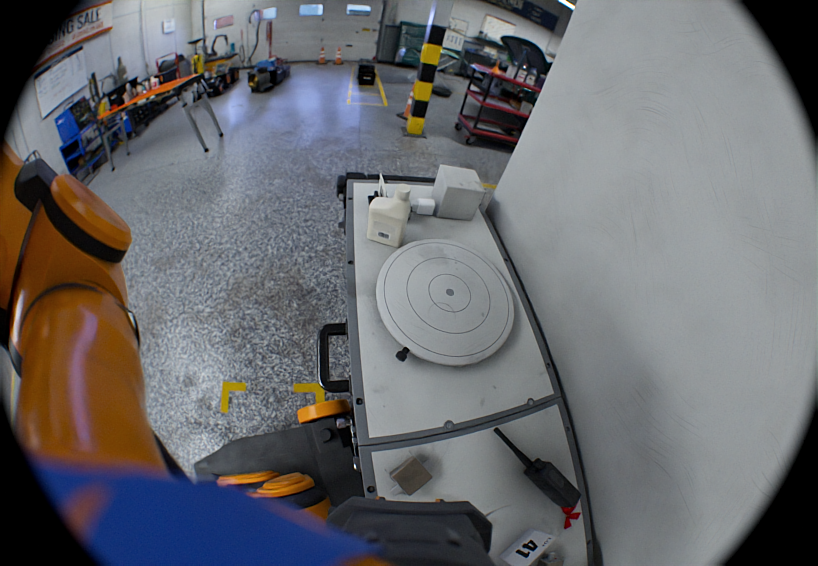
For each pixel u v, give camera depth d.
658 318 0.275
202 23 2.898
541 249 0.570
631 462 0.262
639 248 0.313
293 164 1.830
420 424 0.375
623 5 0.173
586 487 0.342
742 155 0.100
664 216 0.259
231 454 0.581
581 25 0.293
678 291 0.241
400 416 0.378
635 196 0.310
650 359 0.281
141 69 2.010
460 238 0.655
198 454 0.633
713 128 0.135
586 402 0.408
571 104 0.406
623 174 0.326
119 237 0.081
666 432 0.215
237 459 0.578
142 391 0.059
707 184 0.173
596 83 0.326
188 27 2.734
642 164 0.283
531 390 0.439
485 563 0.053
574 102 0.396
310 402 0.906
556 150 0.482
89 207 0.055
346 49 4.958
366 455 0.330
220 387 0.835
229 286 1.121
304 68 4.302
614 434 0.321
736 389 0.113
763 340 0.085
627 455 0.276
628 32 0.202
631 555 0.141
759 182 0.083
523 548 0.223
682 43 0.114
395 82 4.053
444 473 0.330
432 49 1.745
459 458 0.348
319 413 0.726
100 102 1.151
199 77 1.412
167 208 1.331
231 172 1.667
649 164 0.269
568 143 0.443
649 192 0.281
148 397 0.674
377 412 0.376
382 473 0.317
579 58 0.340
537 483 0.304
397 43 4.821
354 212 0.641
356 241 0.583
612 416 0.337
